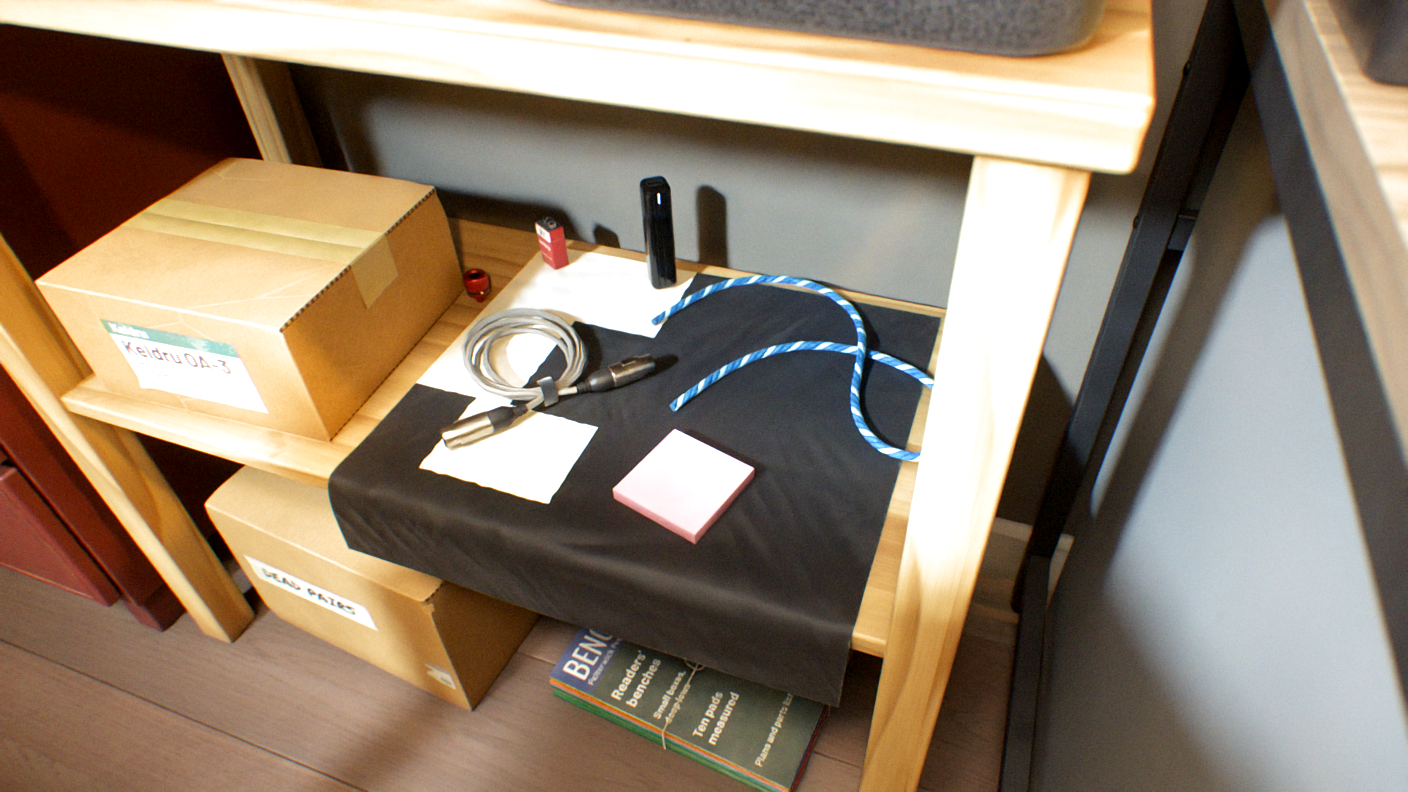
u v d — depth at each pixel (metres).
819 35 0.319
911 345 0.764
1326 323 0.258
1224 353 0.481
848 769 0.865
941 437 0.412
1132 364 0.801
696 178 0.839
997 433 0.398
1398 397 0.203
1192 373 0.542
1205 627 0.412
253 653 0.980
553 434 0.691
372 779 0.869
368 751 0.891
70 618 1.021
